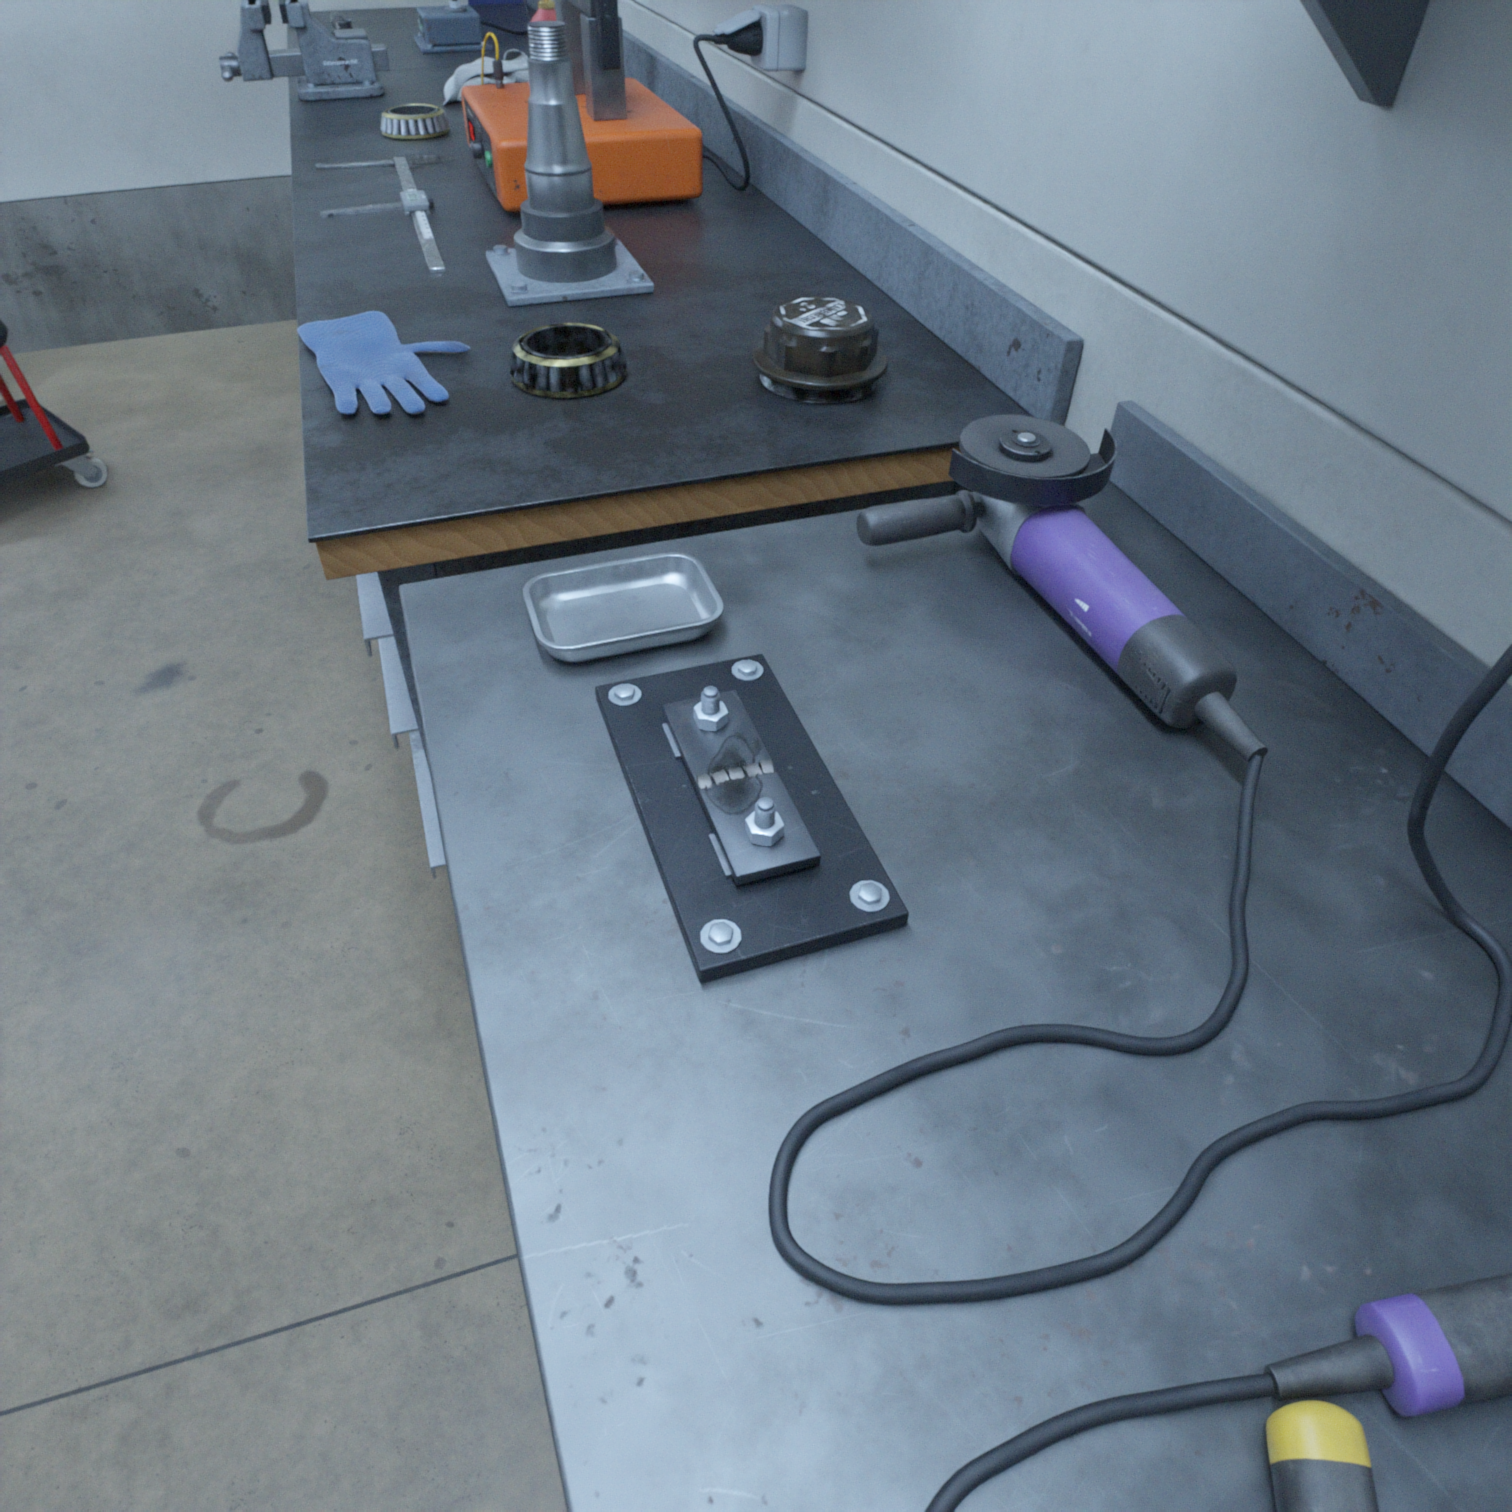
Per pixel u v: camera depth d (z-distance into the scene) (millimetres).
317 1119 1407
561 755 657
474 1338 1213
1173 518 873
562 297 1221
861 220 1295
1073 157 920
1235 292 779
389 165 1656
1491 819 641
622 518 927
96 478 2606
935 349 1154
